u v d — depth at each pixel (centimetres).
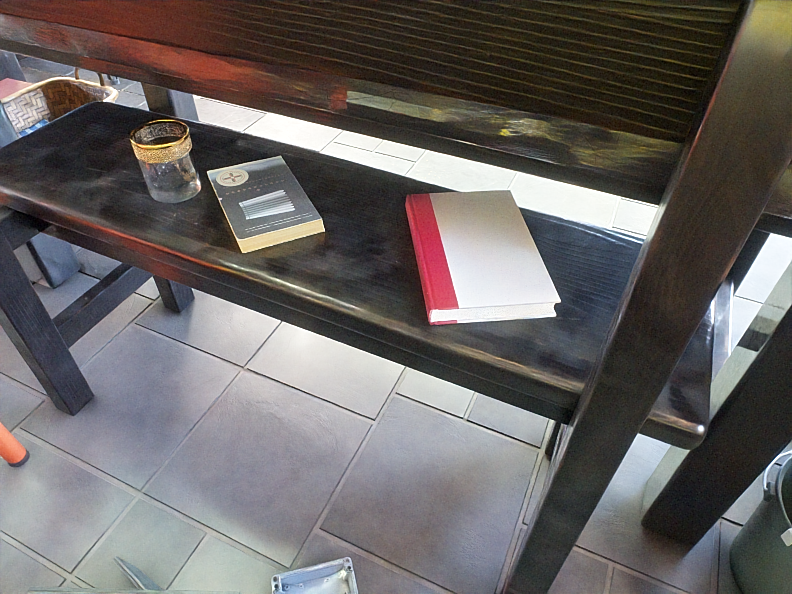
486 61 34.6
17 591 83.8
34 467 98.5
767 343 61.2
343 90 57.3
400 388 112.0
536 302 61.8
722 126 27.5
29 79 216.5
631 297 36.2
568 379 57.4
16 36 72.6
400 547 89.4
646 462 100.7
